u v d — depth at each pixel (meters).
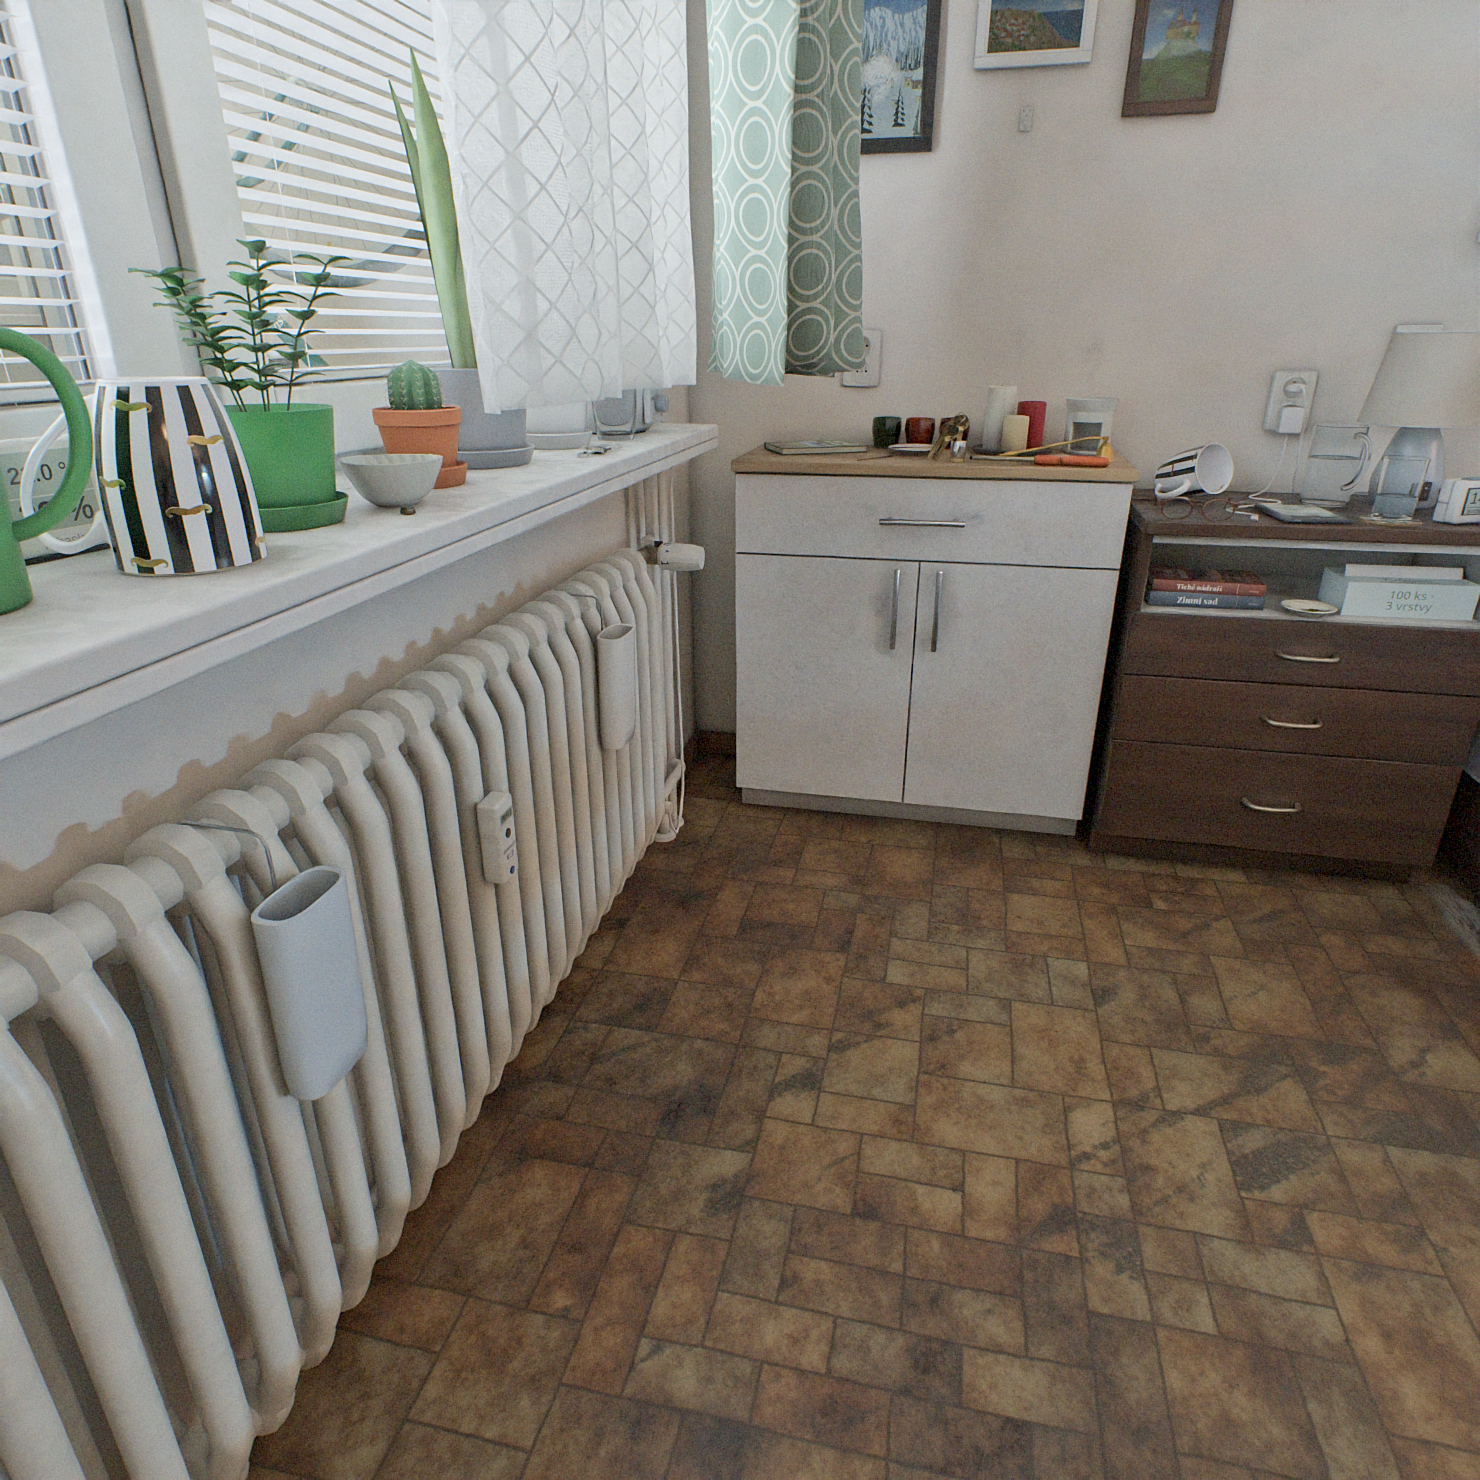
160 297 0.876
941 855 2.078
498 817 1.071
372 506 0.926
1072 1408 1.012
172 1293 0.702
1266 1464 0.963
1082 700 1.967
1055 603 1.905
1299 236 1.884
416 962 1.023
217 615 0.599
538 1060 1.496
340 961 0.778
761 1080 1.454
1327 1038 1.539
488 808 1.066
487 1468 0.961
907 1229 1.213
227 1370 0.750
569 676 1.332
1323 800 1.873
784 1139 1.348
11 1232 0.722
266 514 0.794
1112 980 1.676
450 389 1.137
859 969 1.707
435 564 0.844
